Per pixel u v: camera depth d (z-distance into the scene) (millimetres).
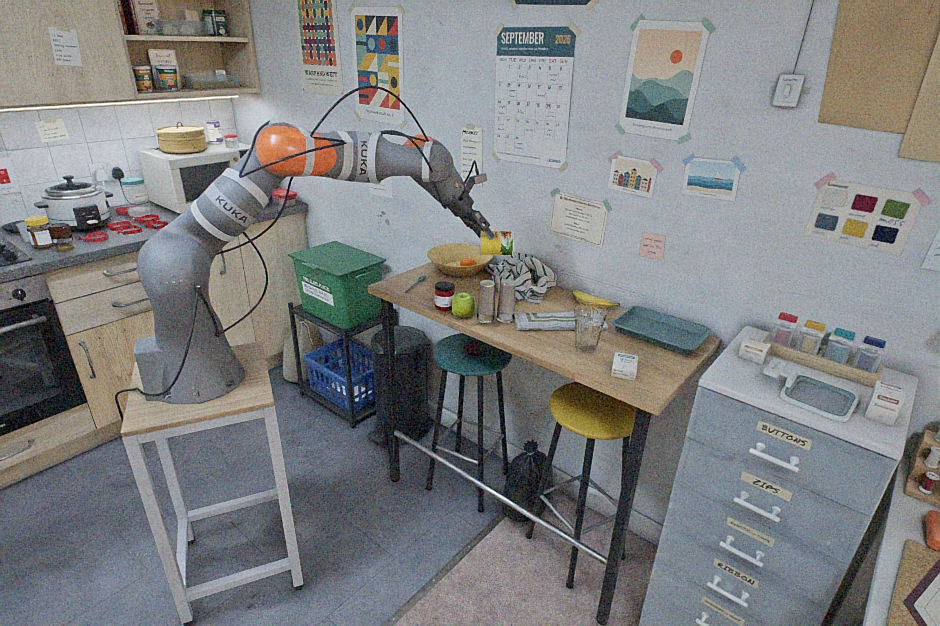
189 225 1441
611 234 1805
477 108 1981
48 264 2062
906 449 1460
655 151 1625
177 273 1376
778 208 1467
